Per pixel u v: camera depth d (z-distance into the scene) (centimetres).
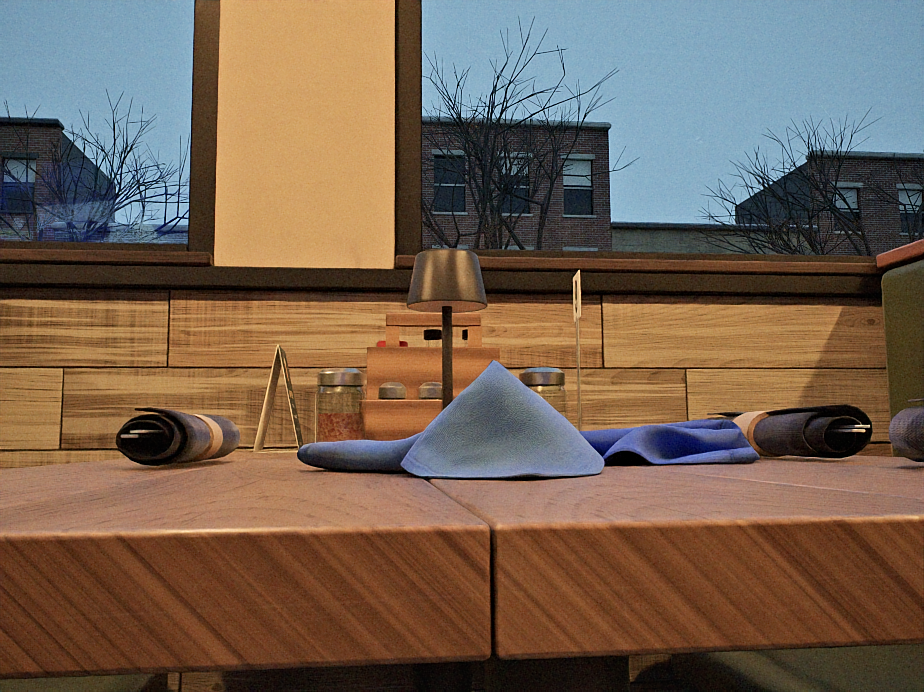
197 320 138.0
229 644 18.9
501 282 142.6
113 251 135.5
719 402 146.4
